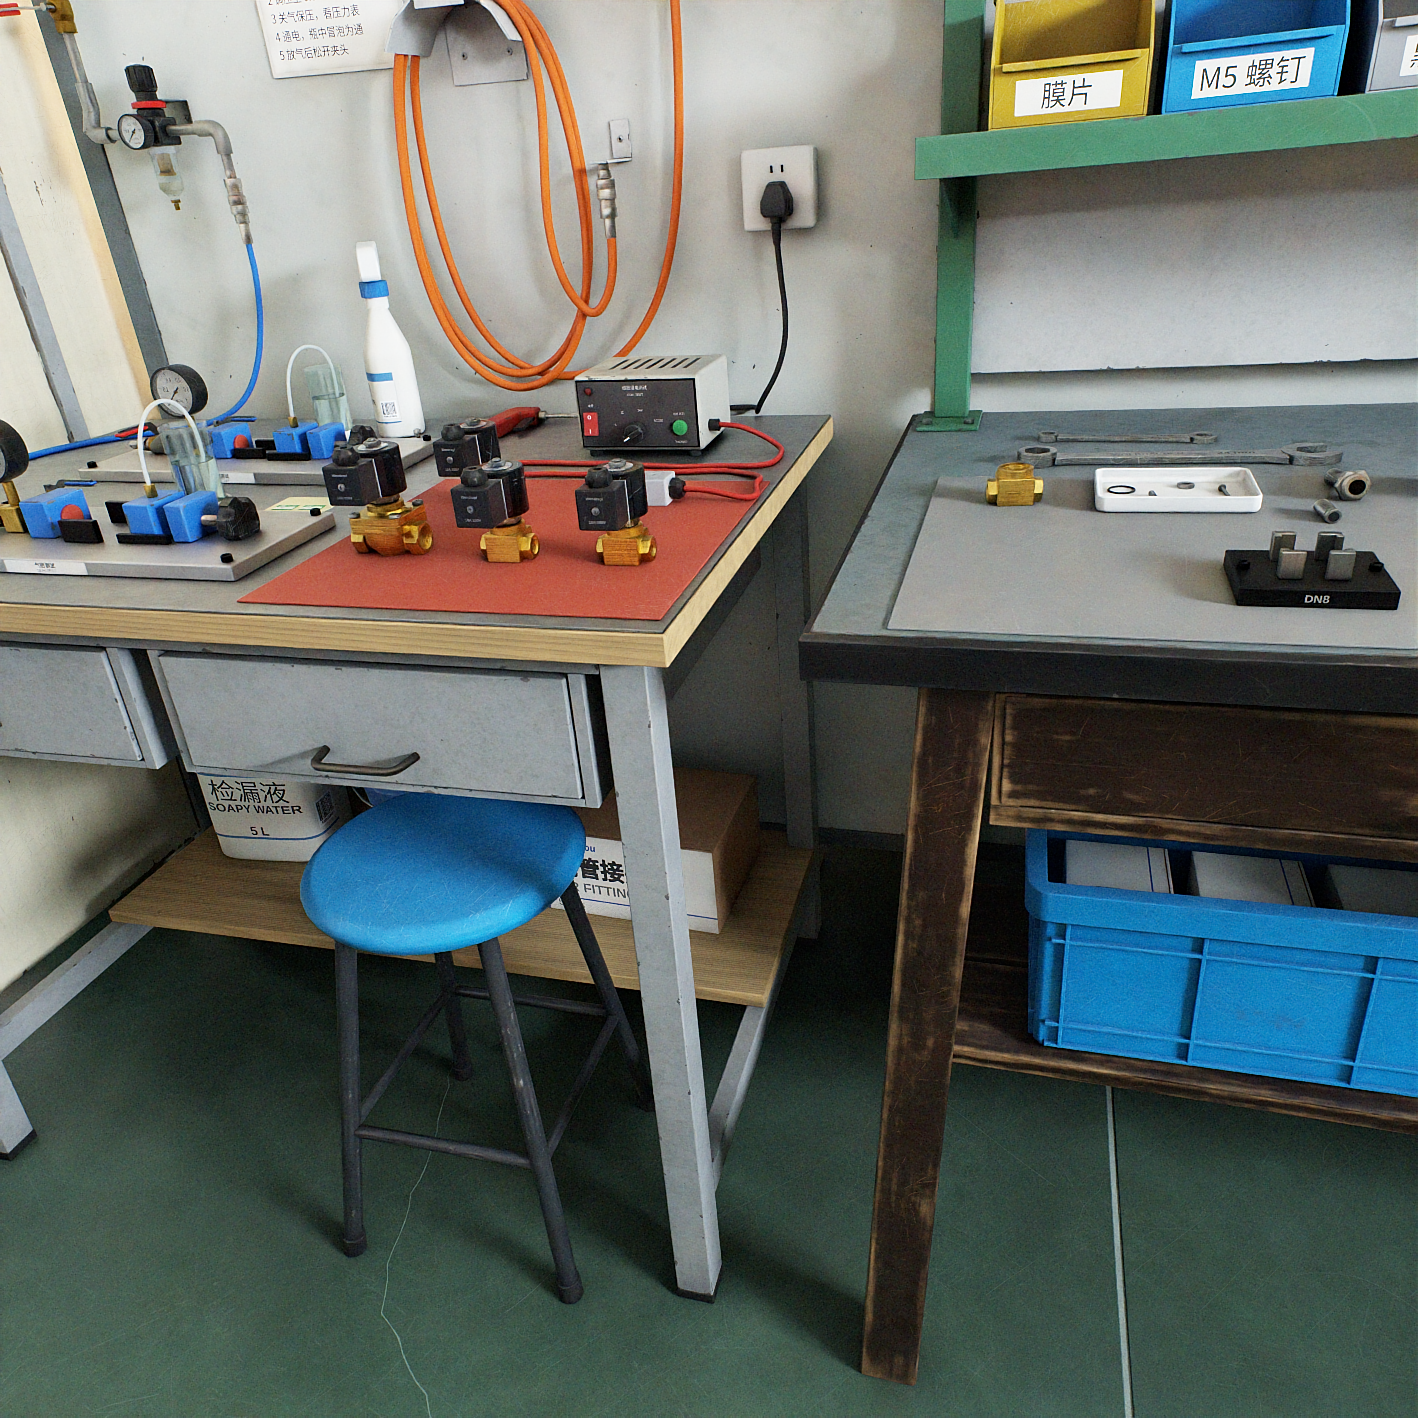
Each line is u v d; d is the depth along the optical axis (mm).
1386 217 1154
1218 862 1248
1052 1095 1429
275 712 993
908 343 1384
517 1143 1422
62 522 1071
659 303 1415
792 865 1607
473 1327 1207
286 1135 1465
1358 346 1210
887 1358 1112
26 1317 1266
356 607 911
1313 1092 1100
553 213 1432
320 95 1447
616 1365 1158
